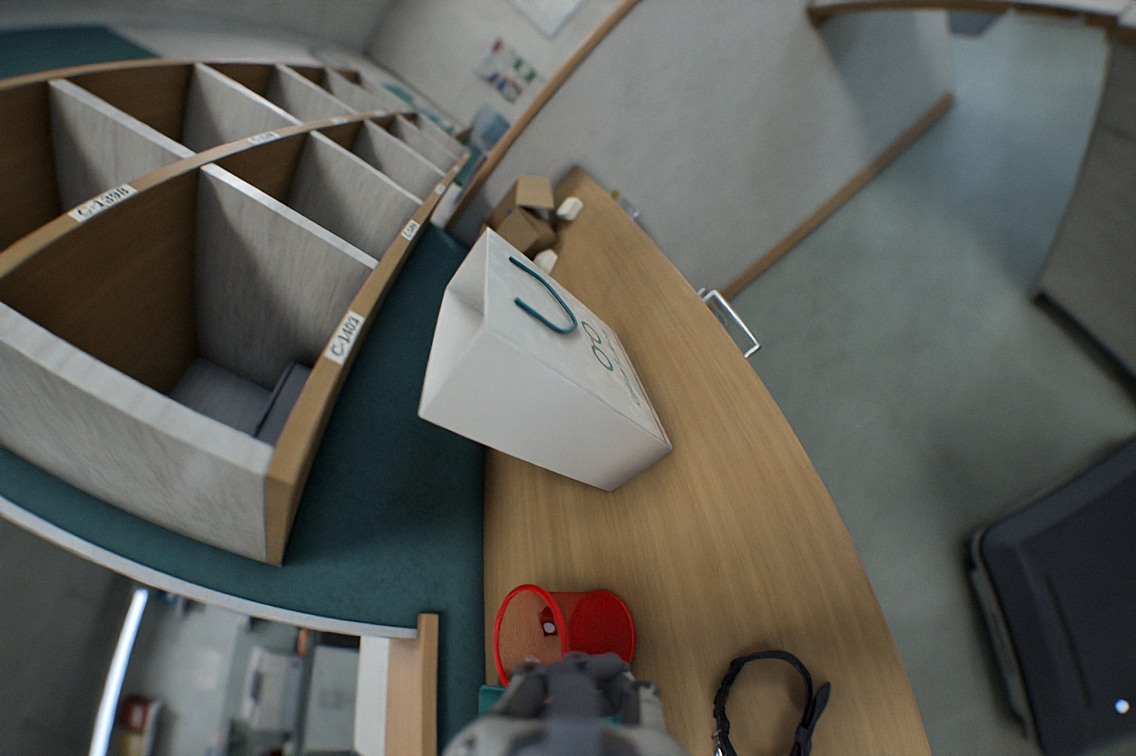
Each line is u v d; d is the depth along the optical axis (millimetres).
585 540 322
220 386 289
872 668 101
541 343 207
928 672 328
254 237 206
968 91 437
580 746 55
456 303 334
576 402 218
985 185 433
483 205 938
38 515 90
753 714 138
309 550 292
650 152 844
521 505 433
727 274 1190
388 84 1721
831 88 623
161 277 164
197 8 451
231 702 1294
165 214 139
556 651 284
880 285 741
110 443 90
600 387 237
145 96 143
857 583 130
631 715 103
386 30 1733
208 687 1236
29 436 74
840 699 106
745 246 1094
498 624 236
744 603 181
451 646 342
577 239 634
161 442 94
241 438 117
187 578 183
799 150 799
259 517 156
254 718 1142
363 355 498
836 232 917
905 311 656
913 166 665
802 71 606
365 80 598
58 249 62
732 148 822
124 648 761
